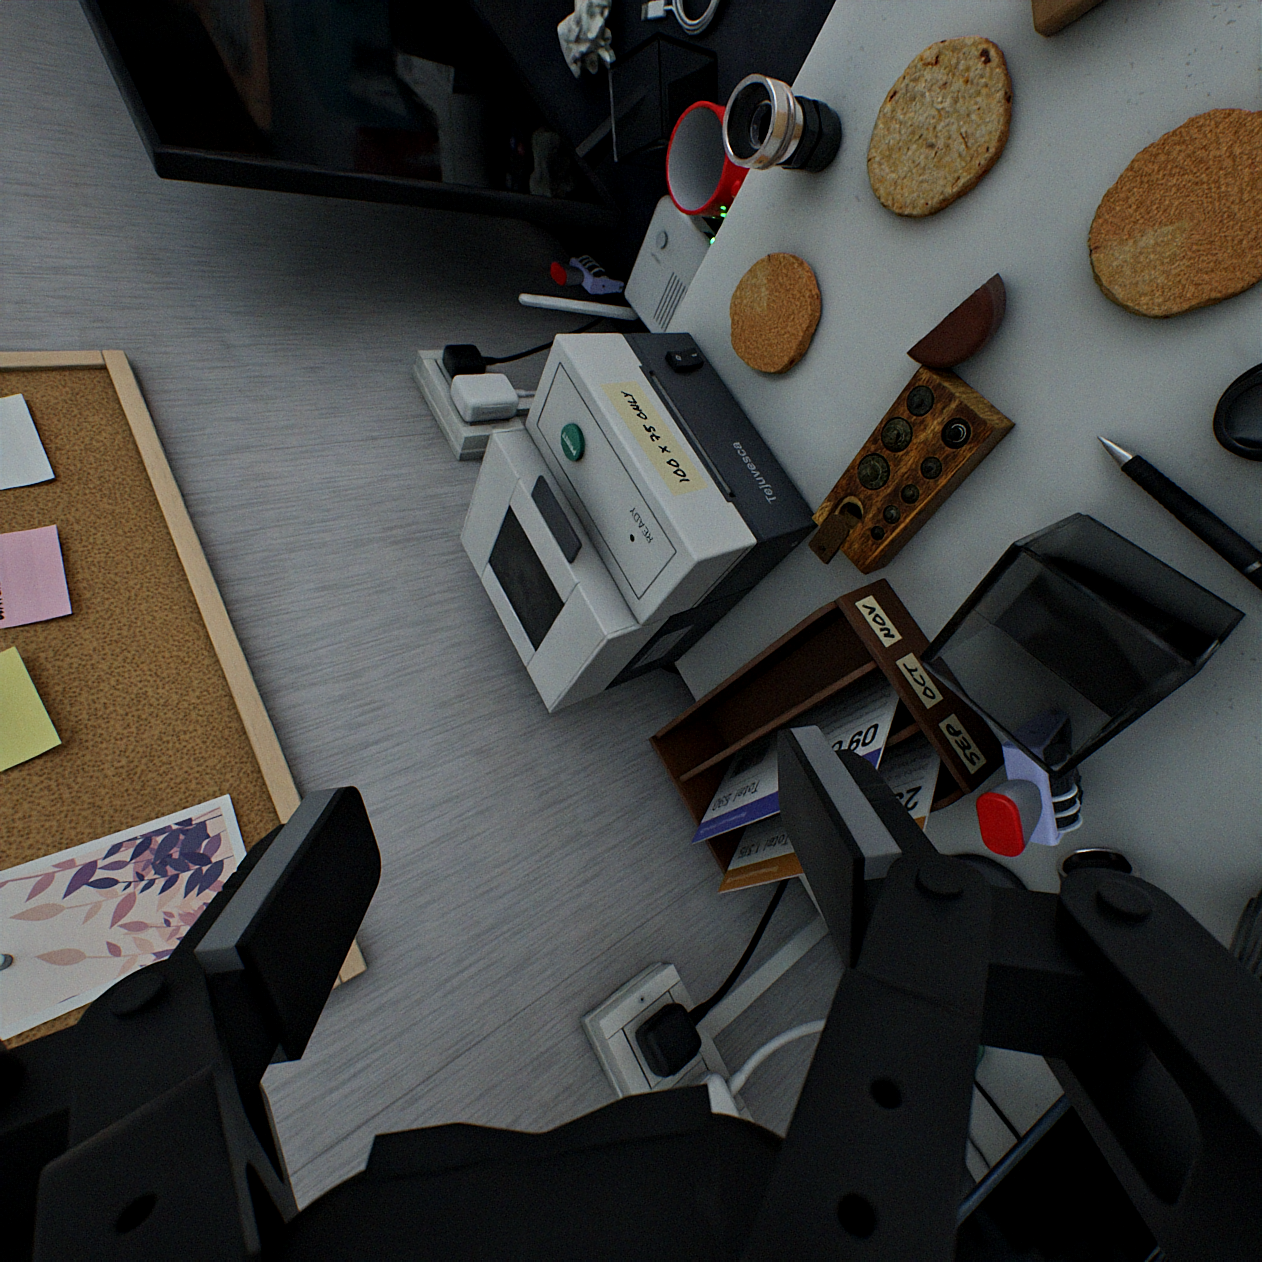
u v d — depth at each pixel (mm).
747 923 552
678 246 664
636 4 657
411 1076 405
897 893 74
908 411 332
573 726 570
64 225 589
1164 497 270
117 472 493
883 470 352
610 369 400
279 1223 60
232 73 518
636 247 758
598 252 813
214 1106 54
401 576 567
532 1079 432
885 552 367
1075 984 68
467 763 514
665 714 618
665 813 568
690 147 573
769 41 559
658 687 630
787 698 492
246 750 442
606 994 477
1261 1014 57
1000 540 339
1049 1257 336
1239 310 244
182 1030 66
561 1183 51
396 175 547
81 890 370
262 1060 81
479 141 629
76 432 494
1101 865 342
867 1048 53
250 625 493
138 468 502
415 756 499
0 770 379
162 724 428
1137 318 268
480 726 533
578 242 838
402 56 643
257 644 488
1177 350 262
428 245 798
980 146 285
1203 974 61
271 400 595
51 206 593
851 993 58
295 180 505
